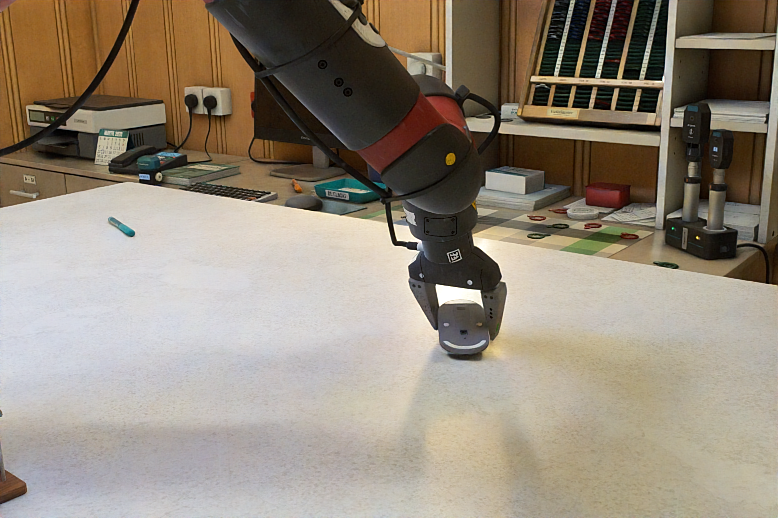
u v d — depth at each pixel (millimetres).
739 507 781
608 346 1136
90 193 2076
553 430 923
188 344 1169
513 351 1126
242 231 1719
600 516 771
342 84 797
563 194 2338
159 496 815
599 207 2217
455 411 969
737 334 1166
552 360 1096
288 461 872
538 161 2421
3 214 1891
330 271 1462
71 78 3332
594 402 983
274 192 2398
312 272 1459
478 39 2318
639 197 2277
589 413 958
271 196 2377
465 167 879
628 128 2080
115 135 2905
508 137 2459
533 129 2152
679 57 1944
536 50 2206
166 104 3242
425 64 2508
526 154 2437
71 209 1924
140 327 1232
